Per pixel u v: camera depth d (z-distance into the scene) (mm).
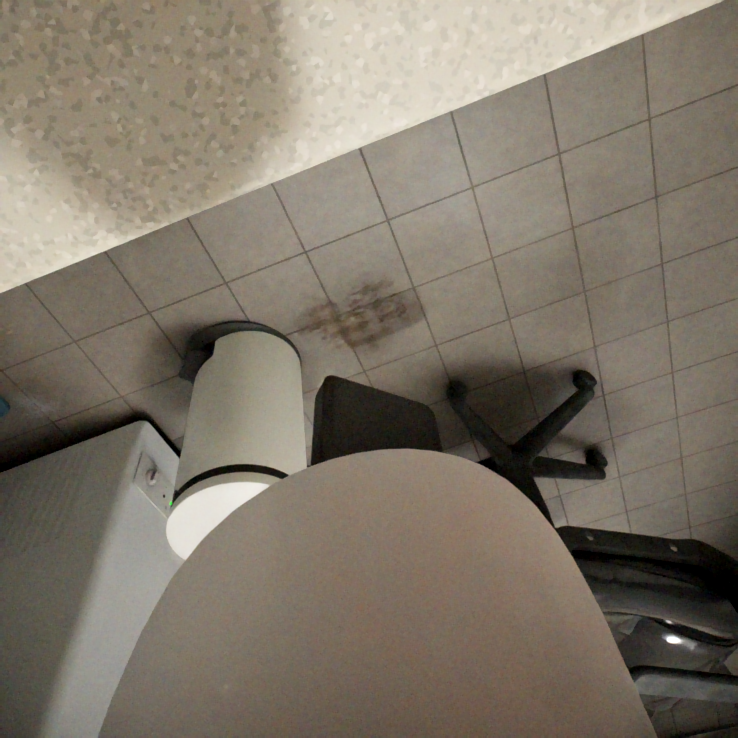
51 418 1333
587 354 1413
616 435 1584
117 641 975
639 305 1348
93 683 899
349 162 1085
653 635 1060
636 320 1372
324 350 1315
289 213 1126
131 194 124
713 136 1139
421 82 118
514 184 1147
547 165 1133
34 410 1315
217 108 116
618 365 1444
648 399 1521
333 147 123
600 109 1084
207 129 118
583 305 1330
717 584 1017
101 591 978
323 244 1171
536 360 1404
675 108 1099
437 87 119
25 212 123
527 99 1058
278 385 1120
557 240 1228
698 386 1514
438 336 1330
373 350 1331
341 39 112
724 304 1374
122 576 1041
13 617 979
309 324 1272
